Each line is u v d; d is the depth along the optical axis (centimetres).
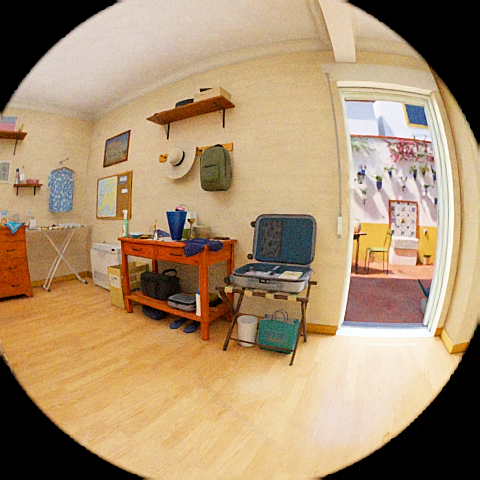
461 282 111.4
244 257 212.4
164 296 209.1
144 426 77.6
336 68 156.9
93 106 281.9
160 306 196.8
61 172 273.4
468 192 103.3
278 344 157.6
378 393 91.9
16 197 214.9
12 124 168.3
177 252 182.2
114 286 230.3
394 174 451.7
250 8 119.8
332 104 161.1
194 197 231.8
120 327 185.2
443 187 142.9
